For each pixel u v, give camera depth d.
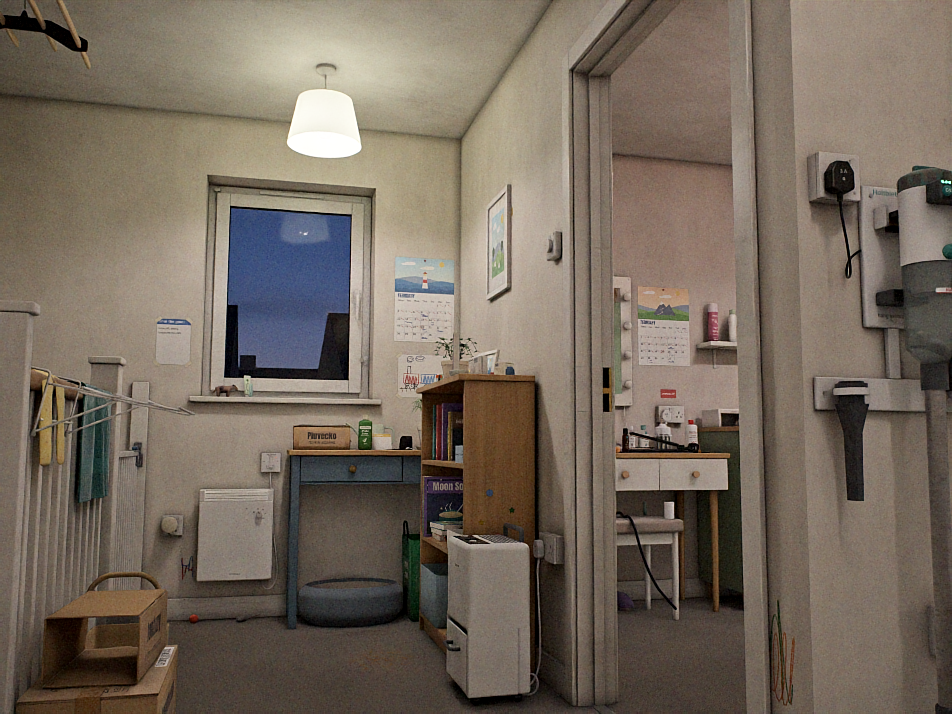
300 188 4.157
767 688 1.582
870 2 1.636
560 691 2.630
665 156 4.516
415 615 3.724
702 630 3.573
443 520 3.538
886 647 1.511
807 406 1.516
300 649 3.210
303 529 3.906
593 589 2.560
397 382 4.082
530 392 2.954
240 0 2.947
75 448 2.414
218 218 4.080
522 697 2.564
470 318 3.973
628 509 4.321
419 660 3.054
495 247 3.539
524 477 2.919
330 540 3.932
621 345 4.364
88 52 3.345
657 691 2.682
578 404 2.611
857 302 1.564
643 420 4.389
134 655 2.125
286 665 2.977
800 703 1.499
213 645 3.268
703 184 4.610
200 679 2.795
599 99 2.728
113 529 2.900
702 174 4.614
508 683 2.530
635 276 4.455
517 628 2.553
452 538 2.777
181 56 3.375
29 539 1.993
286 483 3.906
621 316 4.380
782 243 1.591
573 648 2.542
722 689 2.707
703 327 4.528
